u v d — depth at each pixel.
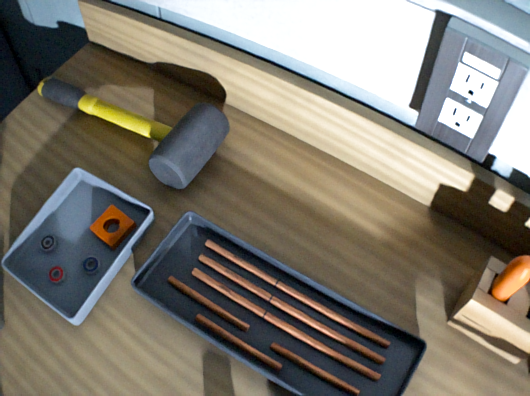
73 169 0.566
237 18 0.466
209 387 0.448
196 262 0.518
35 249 0.527
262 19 0.447
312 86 0.537
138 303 0.497
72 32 0.796
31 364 0.455
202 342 0.474
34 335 0.474
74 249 0.527
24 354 0.461
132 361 0.462
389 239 0.533
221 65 0.587
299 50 0.452
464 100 0.350
